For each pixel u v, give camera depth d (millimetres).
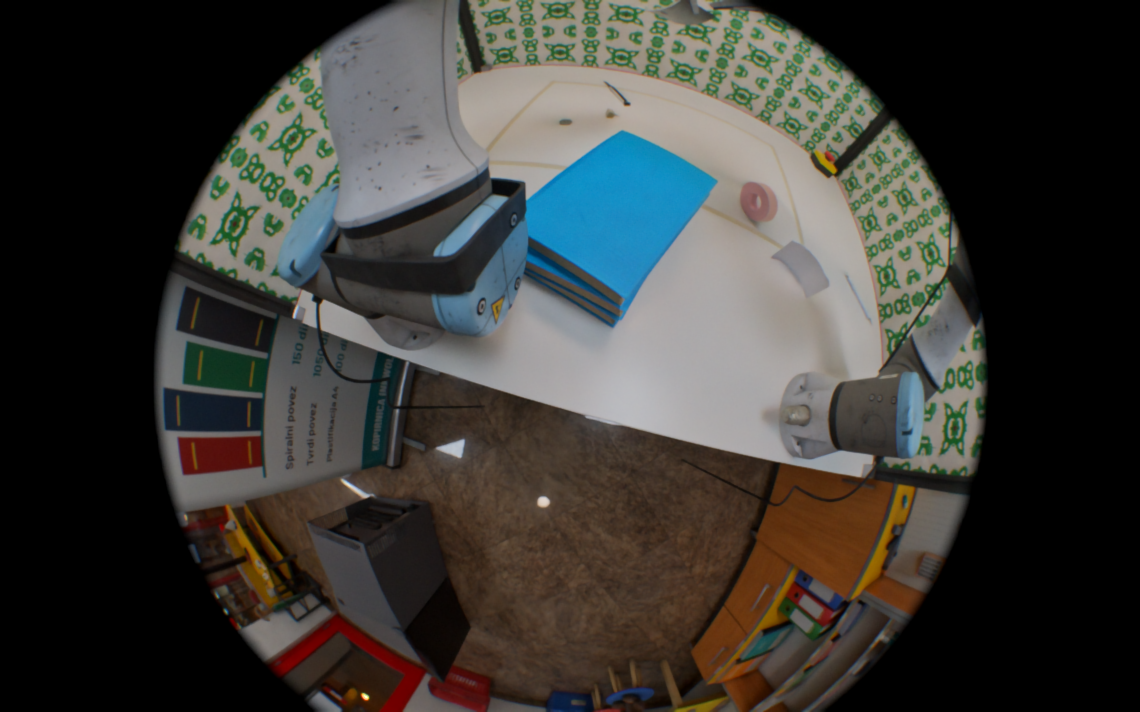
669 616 967
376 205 70
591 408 289
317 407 563
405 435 1080
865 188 221
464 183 87
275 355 371
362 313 198
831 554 441
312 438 541
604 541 1025
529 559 1021
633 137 228
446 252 103
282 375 406
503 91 360
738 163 326
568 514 1040
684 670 894
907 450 80
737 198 316
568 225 215
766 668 454
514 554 1024
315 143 157
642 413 288
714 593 974
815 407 224
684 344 294
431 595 792
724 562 994
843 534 431
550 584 1006
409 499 1051
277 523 1013
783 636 517
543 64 377
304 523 1024
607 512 1038
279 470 384
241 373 253
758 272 302
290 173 149
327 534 549
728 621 768
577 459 1062
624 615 977
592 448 1065
